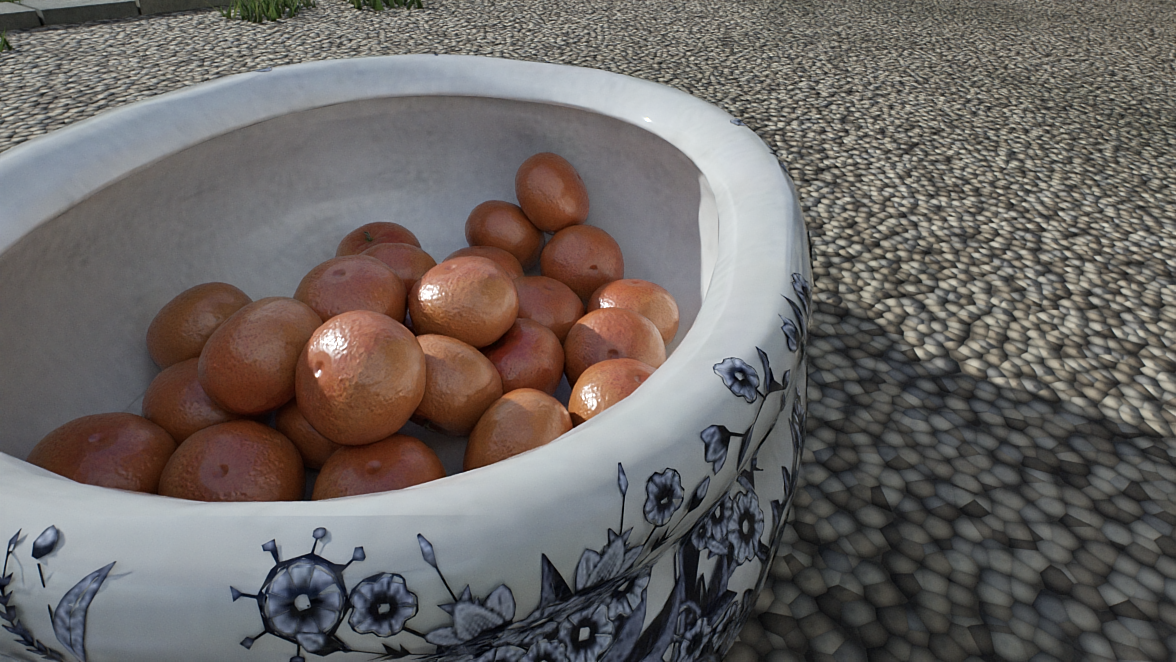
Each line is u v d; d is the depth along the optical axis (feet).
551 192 1.616
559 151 1.791
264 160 1.572
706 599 0.669
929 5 7.128
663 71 4.218
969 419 1.615
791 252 0.881
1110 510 1.400
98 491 0.527
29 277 1.121
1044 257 2.353
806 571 1.237
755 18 5.936
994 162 3.143
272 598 0.454
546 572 0.509
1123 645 1.149
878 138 3.346
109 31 4.309
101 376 1.266
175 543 0.468
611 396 1.136
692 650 0.664
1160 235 2.560
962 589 1.223
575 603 0.553
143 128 1.184
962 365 1.796
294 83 1.457
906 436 1.554
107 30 4.328
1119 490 1.448
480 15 5.388
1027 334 1.939
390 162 1.796
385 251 1.458
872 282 2.142
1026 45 5.569
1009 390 1.717
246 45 4.201
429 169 1.842
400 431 1.330
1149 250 2.445
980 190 2.843
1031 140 3.451
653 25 5.427
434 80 1.596
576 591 0.536
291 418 1.131
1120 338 1.947
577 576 0.527
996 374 1.771
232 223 1.563
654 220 1.751
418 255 1.483
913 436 1.555
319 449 1.125
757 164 1.146
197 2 5.024
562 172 1.634
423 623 0.487
